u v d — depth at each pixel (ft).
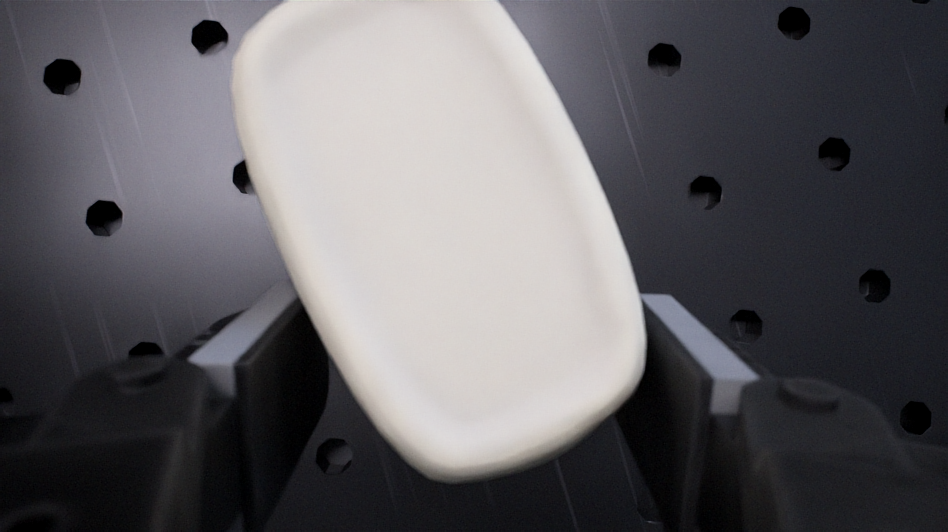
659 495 0.266
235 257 0.716
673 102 0.753
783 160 0.759
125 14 0.716
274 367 0.254
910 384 0.761
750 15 0.762
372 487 0.718
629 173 0.747
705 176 0.753
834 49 0.767
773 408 0.194
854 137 0.765
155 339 0.708
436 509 0.722
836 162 0.790
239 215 0.718
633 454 0.309
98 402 0.183
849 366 0.757
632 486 0.737
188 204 0.715
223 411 0.216
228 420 0.221
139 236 0.710
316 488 0.715
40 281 0.702
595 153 0.745
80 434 0.165
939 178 0.771
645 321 0.296
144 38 0.717
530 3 0.745
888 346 0.761
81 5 0.714
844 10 0.769
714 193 0.772
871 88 0.768
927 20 0.775
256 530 0.239
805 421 0.186
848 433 0.180
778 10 0.764
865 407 0.197
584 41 0.748
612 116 0.748
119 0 0.716
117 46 0.715
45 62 0.709
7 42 0.707
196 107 0.718
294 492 0.713
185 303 0.711
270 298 0.300
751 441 0.174
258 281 0.717
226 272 0.715
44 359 0.700
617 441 0.737
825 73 0.765
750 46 0.761
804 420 0.187
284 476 0.273
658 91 0.752
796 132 0.761
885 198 0.766
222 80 0.721
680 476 0.241
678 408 0.246
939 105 0.773
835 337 0.757
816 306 0.757
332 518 0.715
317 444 0.716
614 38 0.751
